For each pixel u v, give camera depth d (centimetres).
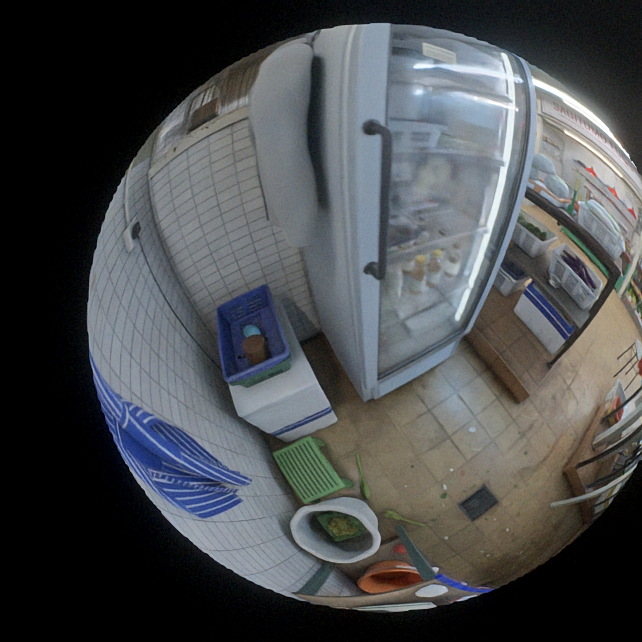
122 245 19.8
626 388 105.9
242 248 86.4
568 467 83.2
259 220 82.5
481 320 148.4
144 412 17.1
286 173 31.6
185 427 40.7
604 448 73.4
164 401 35.4
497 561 45.2
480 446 112.0
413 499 94.0
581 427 106.2
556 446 102.5
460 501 90.8
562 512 58.4
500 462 103.8
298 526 49.0
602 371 133.7
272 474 86.3
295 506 80.3
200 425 51.1
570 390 128.0
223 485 40.4
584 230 70.8
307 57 11.5
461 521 81.2
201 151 41.0
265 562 18.0
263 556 21.1
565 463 91.2
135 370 24.8
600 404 113.6
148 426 15.4
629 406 96.9
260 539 30.5
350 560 39.1
